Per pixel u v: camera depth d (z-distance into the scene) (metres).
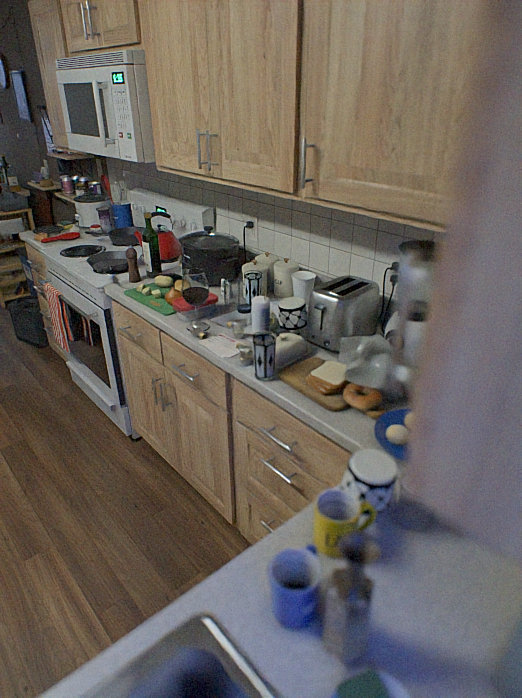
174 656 0.731
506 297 0.296
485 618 0.783
